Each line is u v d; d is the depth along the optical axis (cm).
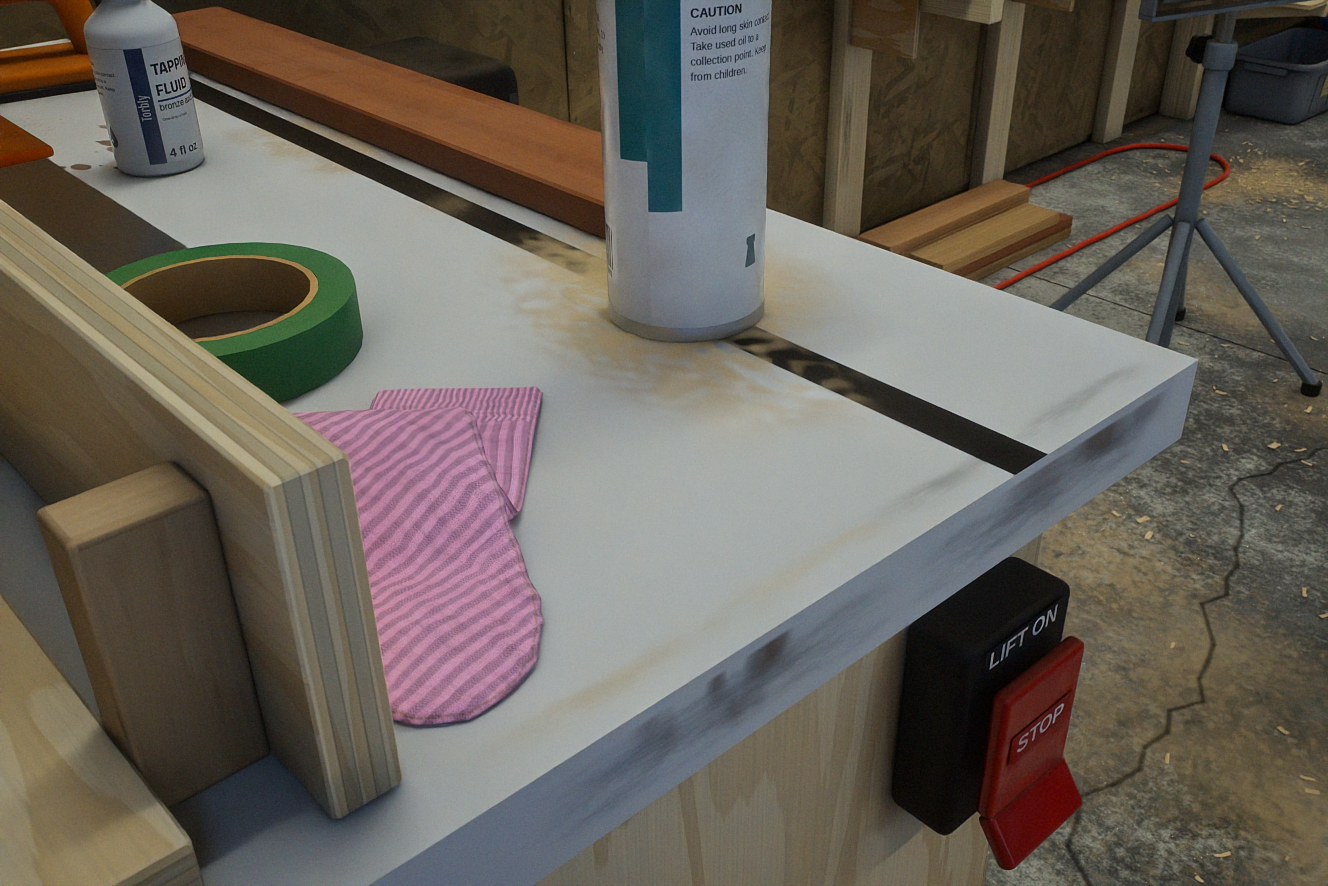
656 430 45.4
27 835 27.5
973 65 302.1
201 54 85.6
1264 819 145.9
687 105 46.2
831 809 49.6
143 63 66.3
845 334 51.7
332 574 27.1
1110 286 270.1
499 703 33.5
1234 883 138.4
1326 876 139.1
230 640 29.7
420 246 60.5
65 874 26.5
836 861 51.7
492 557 38.2
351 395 48.1
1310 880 138.6
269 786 31.2
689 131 46.7
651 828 41.4
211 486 27.7
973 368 49.0
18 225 37.4
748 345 50.9
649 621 36.3
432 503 38.9
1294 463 209.7
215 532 28.3
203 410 27.8
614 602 37.1
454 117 71.5
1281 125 359.3
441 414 41.8
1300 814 146.3
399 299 55.4
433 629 35.2
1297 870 139.8
